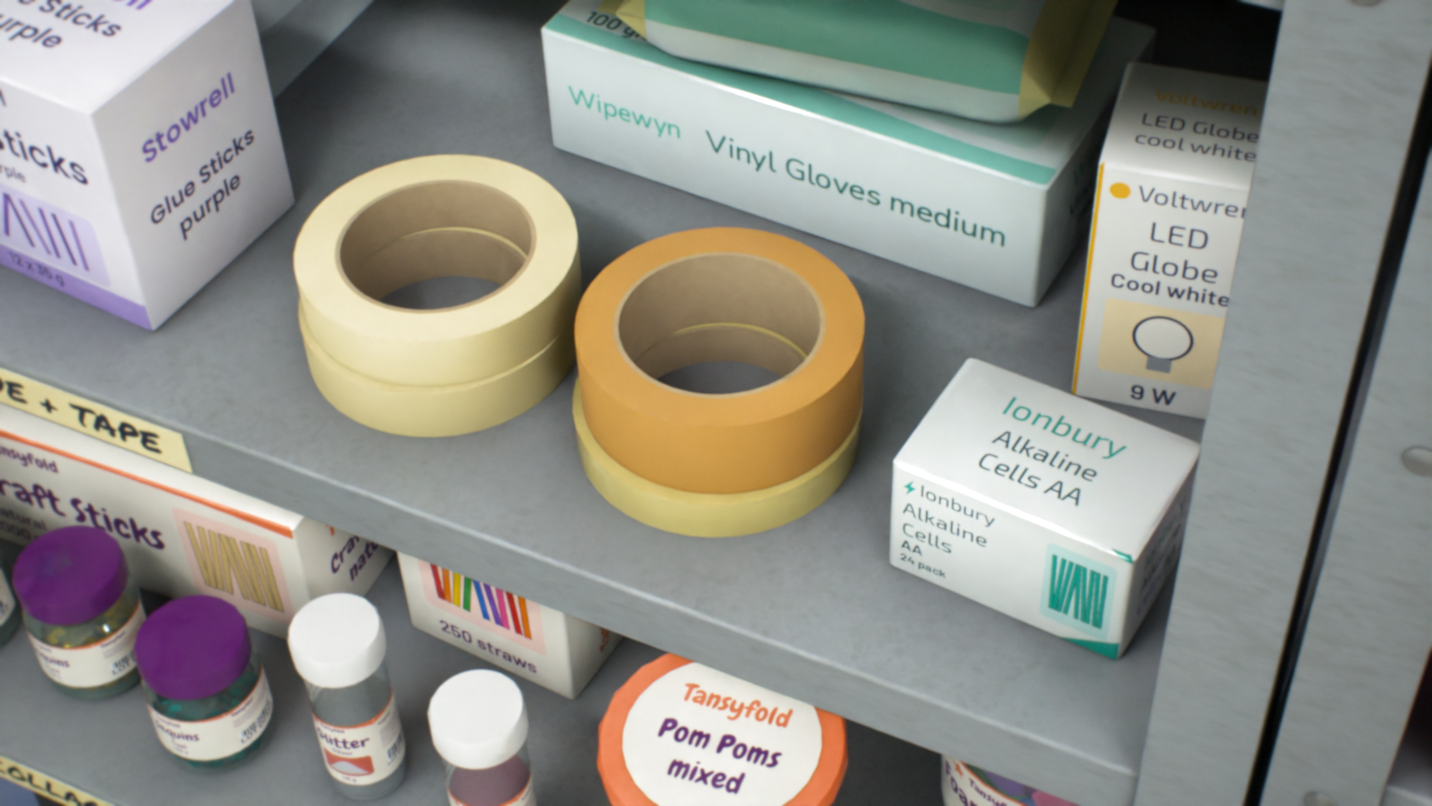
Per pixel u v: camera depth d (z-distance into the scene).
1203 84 0.804
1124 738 0.742
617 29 0.929
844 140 0.884
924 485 0.758
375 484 0.836
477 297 0.909
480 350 0.829
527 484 0.833
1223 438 0.606
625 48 0.919
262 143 0.918
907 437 0.845
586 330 0.814
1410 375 0.561
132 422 0.873
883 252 0.915
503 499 0.828
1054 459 0.758
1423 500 0.588
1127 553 0.727
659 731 1.004
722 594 0.792
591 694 1.184
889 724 0.777
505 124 0.990
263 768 1.156
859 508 0.820
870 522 0.814
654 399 0.788
